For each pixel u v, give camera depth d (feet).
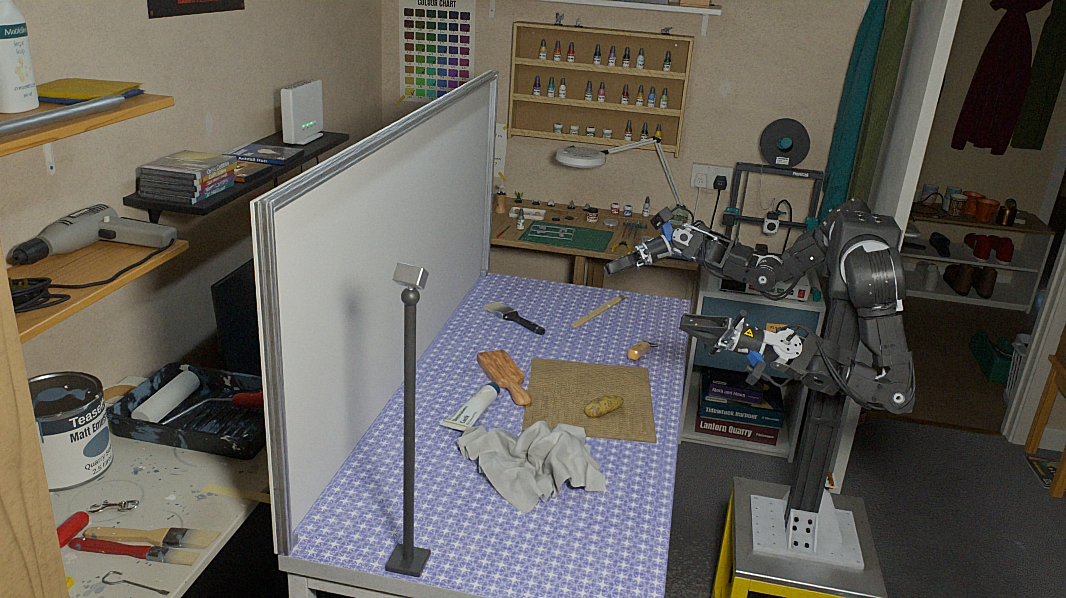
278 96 8.316
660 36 9.763
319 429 5.032
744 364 9.848
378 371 5.931
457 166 7.199
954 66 14.797
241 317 6.885
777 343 5.181
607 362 7.028
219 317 6.573
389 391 6.233
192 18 6.771
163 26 6.428
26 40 4.773
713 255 6.589
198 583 7.291
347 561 4.670
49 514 3.175
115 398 6.172
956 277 15.276
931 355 13.180
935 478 10.086
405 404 4.265
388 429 5.902
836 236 5.614
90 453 5.214
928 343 13.581
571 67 10.103
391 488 5.293
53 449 5.051
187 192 6.157
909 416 11.400
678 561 8.461
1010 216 14.497
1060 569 8.710
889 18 7.745
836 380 5.038
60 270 5.271
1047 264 17.506
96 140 5.885
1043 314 10.397
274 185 8.475
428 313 6.953
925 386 12.221
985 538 9.100
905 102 7.873
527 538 4.939
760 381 10.364
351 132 10.185
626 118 10.418
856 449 10.564
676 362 7.105
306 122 8.022
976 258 14.946
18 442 2.969
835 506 6.863
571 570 4.714
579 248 9.495
